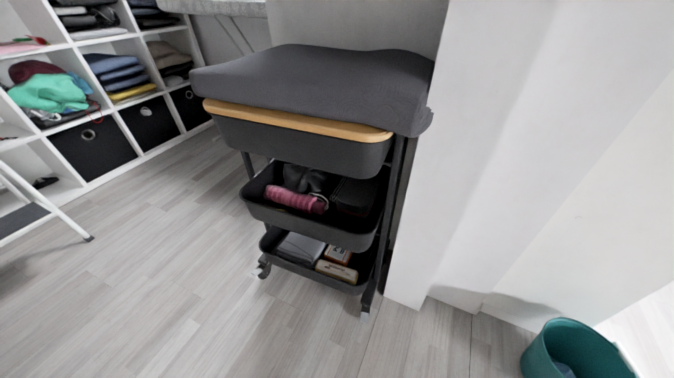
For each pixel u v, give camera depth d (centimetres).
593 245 58.1
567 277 66.5
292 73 46.1
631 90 38.7
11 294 98.5
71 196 139.3
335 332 86.7
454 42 38.7
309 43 71.3
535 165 51.3
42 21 122.1
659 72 36.3
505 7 33.9
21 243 117.8
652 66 36.3
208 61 195.8
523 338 84.7
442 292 91.2
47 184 144.4
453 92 42.9
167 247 115.2
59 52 132.9
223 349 83.1
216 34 177.2
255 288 99.4
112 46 165.8
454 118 45.5
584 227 56.5
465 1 35.3
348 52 61.2
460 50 38.9
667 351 81.4
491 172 56.2
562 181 50.9
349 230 74.0
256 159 171.4
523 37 34.9
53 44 121.8
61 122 130.3
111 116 148.6
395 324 88.6
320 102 43.0
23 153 142.9
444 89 43.3
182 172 160.5
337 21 64.5
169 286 100.4
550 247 63.3
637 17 34.2
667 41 34.3
